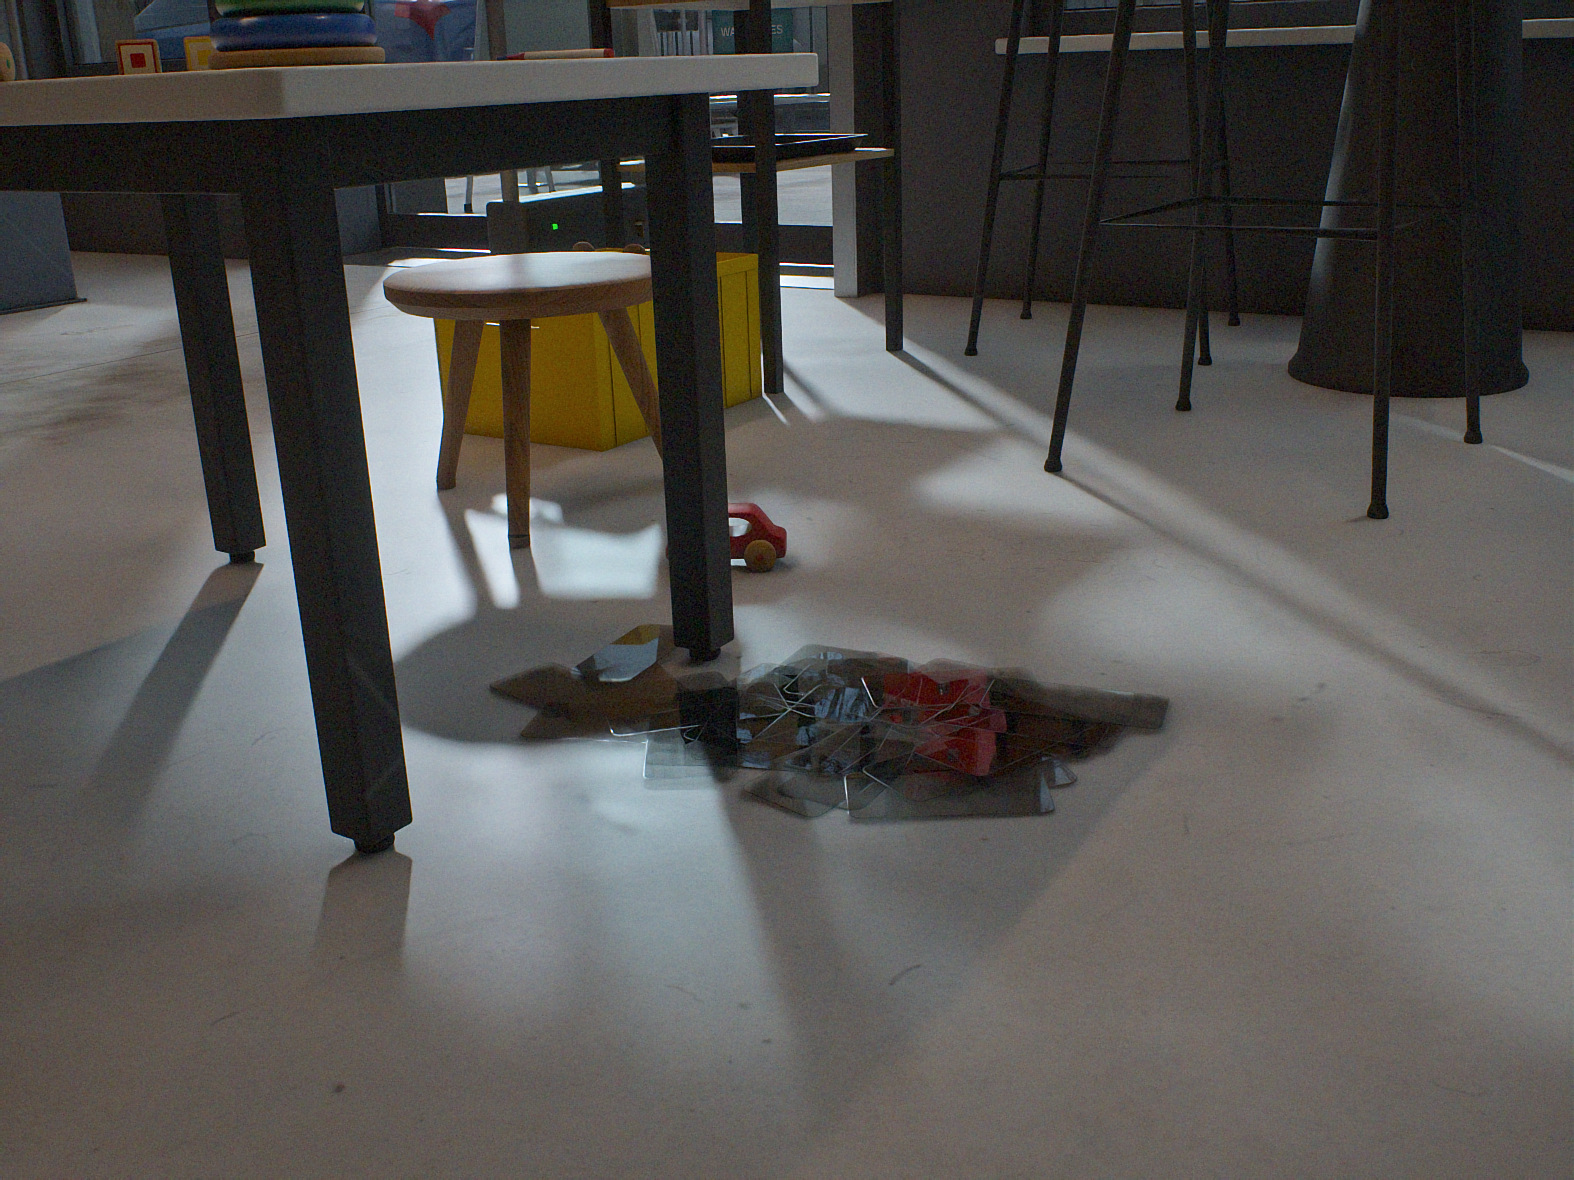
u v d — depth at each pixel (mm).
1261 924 898
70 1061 808
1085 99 3033
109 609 1514
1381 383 1633
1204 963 862
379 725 990
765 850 1004
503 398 1661
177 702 1278
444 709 1246
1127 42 1744
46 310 3629
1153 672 1270
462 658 1354
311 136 875
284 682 1313
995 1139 727
